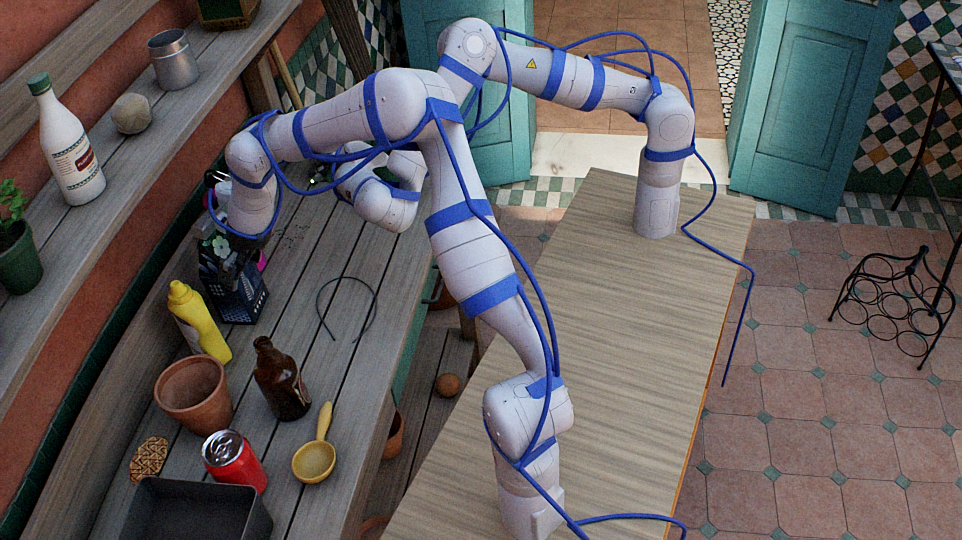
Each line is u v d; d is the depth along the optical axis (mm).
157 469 1128
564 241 1540
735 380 2293
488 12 2494
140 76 1186
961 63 2249
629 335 1346
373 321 1355
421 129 847
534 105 3179
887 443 2111
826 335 2417
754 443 2128
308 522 1068
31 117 901
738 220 1574
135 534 983
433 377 2081
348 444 1164
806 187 2793
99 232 884
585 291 1431
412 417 1984
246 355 1303
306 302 1395
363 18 2311
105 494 1102
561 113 3448
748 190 2937
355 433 1178
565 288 1439
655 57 3818
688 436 1187
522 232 2833
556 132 3332
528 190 3029
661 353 1313
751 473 2057
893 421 2165
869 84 2392
